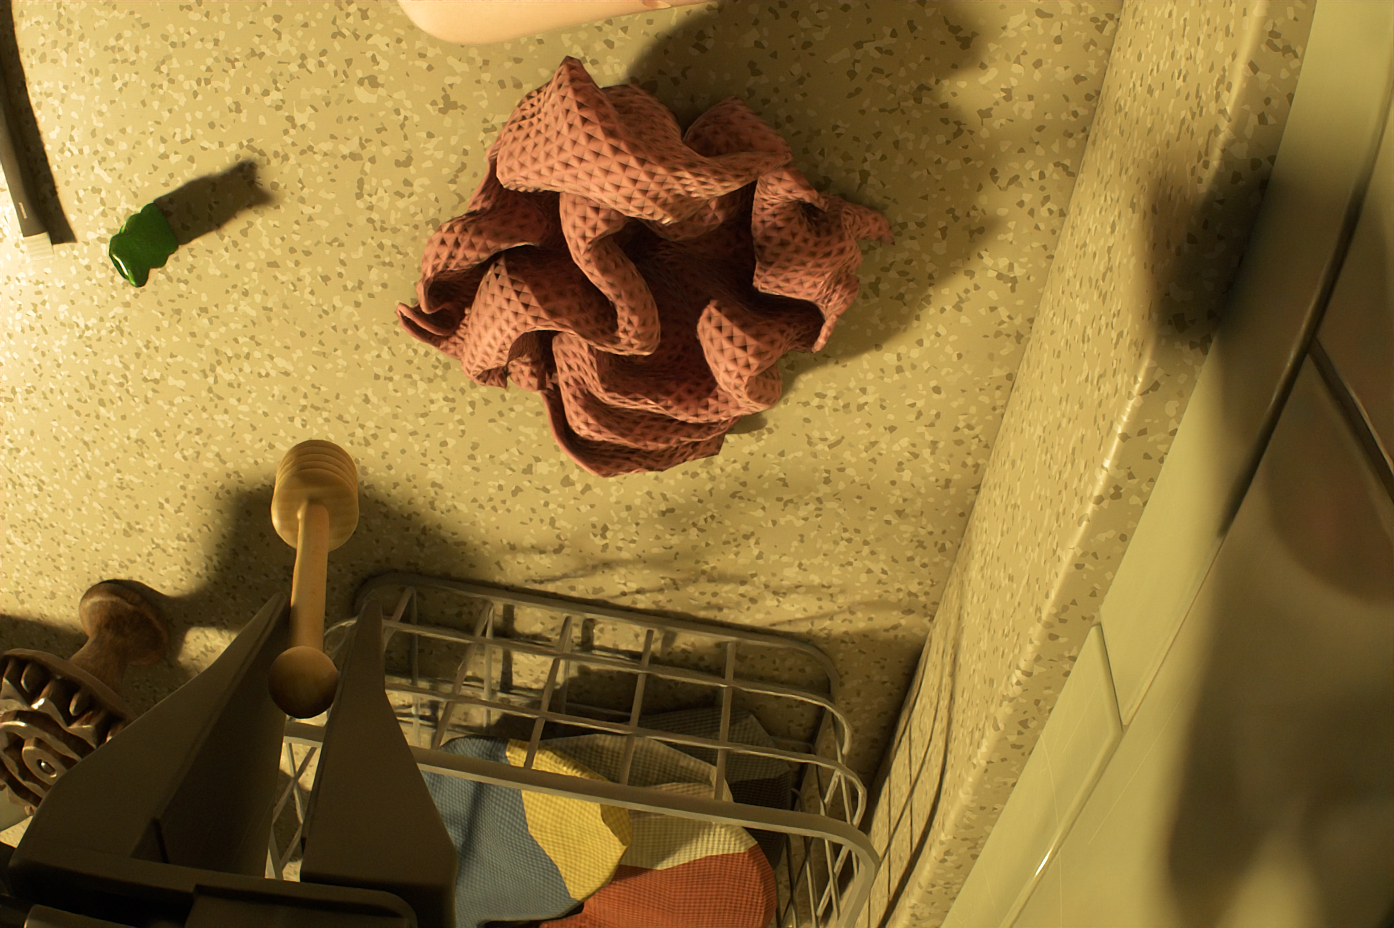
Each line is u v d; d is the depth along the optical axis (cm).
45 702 36.5
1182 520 23.9
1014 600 31.0
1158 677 23.7
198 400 38.6
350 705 18.7
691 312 32.8
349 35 30.7
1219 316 23.2
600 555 40.6
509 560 41.2
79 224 34.9
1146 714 23.9
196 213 34.4
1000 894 31.2
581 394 34.3
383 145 32.6
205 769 17.5
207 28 30.8
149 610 44.3
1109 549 27.0
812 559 39.7
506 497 39.5
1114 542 26.9
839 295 31.1
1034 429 31.8
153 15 30.6
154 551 43.0
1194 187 22.1
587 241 29.8
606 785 34.3
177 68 31.6
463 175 33.0
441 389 37.3
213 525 41.8
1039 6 28.4
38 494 42.1
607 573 41.0
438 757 34.2
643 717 44.6
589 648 43.2
